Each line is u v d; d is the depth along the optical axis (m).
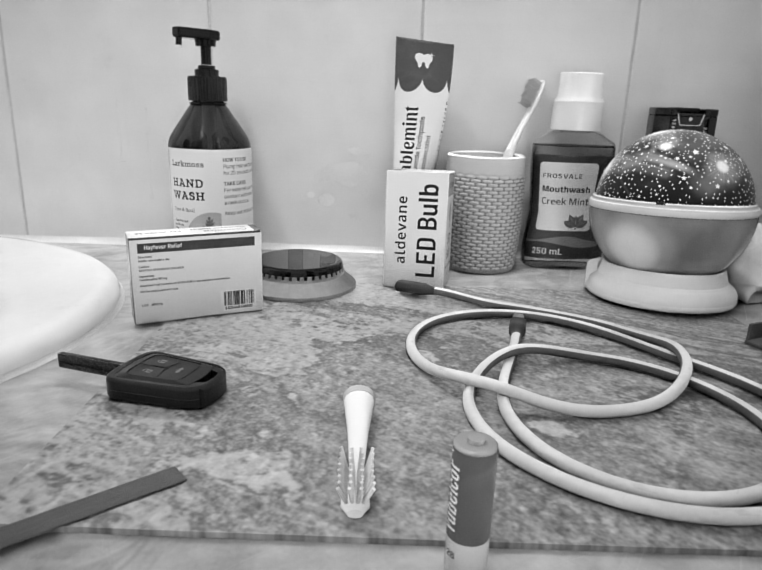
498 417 0.311
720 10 0.579
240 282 0.440
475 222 0.560
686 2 0.577
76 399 0.321
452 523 0.204
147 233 0.412
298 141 0.619
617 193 0.475
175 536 0.224
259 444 0.280
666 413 0.320
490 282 0.553
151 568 0.209
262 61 0.598
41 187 0.636
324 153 0.622
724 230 0.444
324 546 0.222
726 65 0.593
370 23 0.586
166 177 0.631
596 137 0.614
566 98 0.560
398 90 0.571
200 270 0.425
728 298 0.471
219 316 0.439
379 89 0.604
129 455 0.268
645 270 0.479
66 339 0.381
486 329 0.431
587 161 0.573
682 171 0.447
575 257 0.599
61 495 0.240
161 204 0.639
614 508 0.243
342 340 0.403
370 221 0.641
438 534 0.226
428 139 0.572
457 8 0.582
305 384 0.340
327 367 0.362
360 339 0.406
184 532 0.223
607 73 0.596
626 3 0.578
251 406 0.314
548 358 0.385
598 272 0.520
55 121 0.617
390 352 0.386
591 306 0.487
